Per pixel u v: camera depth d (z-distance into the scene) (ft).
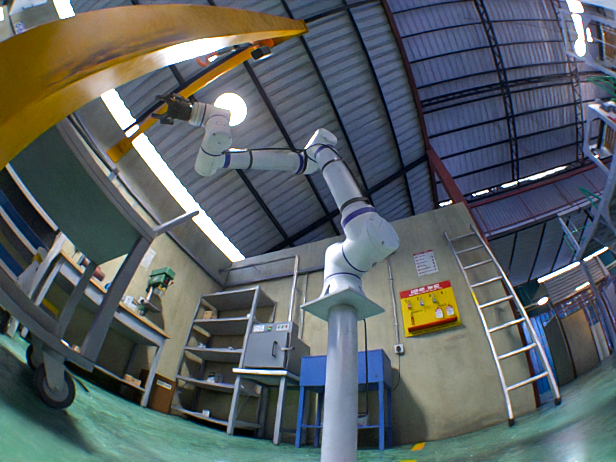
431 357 6.666
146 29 0.712
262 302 10.830
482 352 5.934
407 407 5.813
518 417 3.818
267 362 6.932
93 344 1.288
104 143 7.871
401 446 4.556
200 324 10.193
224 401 8.085
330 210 17.582
